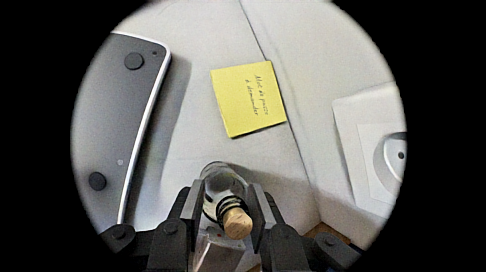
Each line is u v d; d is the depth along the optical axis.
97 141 0.118
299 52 0.134
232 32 0.170
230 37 0.169
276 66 0.175
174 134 0.158
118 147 0.123
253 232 0.077
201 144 0.166
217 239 0.151
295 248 0.051
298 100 0.166
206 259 0.142
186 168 0.163
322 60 0.116
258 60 0.180
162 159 0.156
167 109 0.155
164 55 0.131
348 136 0.083
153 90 0.130
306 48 0.125
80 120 0.113
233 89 0.163
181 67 0.157
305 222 0.209
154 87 0.130
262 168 0.187
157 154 0.154
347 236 0.175
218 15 0.164
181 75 0.157
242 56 0.174
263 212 0.071
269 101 0.176
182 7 0.152
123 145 0.124
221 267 0.146
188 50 0.158
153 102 0.135
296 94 0.165
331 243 0.052
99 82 0.117
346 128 0.082
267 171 0.189
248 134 0.180
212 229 0.166
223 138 0.172
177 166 0.160
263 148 0.186
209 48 0.164
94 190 0.117
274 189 0.193
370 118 0.066
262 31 0.167
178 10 0.151
